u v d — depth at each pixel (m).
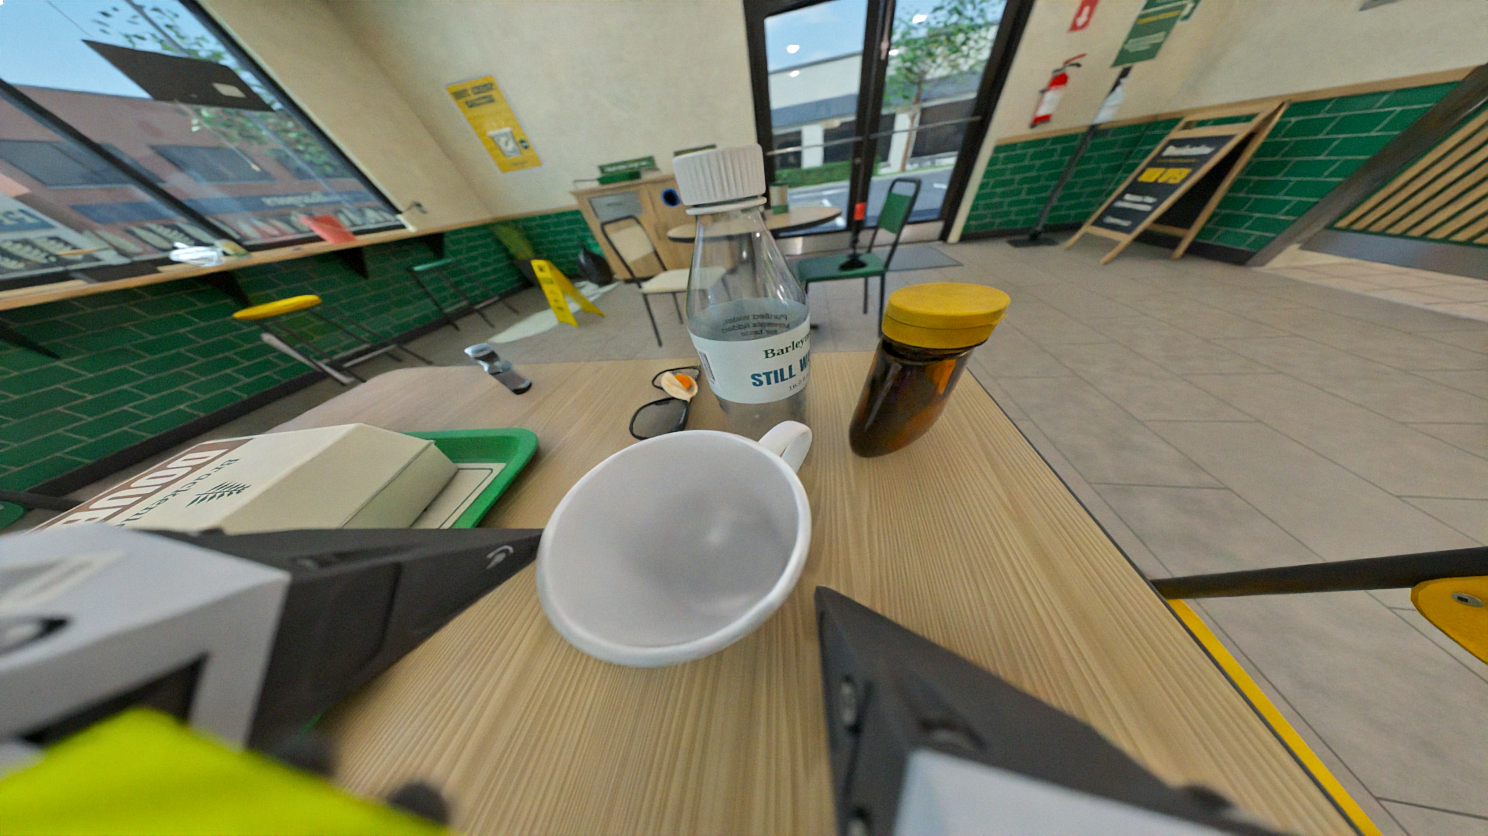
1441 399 0.906
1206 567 0.650
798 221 1.159
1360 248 1.435
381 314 2.492
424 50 2.381
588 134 2.690
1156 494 0.787
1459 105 1.208
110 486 1.435
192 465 0.174
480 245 3.266
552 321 2.625
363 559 0.059
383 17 2.263
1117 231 2.039
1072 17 1.914
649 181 2.471
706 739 0.112
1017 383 1.205
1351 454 0.807
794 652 0.129
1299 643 0.544
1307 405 0.949
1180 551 0.680
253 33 1.928
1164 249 2.163
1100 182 2.538
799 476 0.202
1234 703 0.103
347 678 0.054
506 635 0.148
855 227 1.307
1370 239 1.410
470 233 3.169
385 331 2.515
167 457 1.586
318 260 2.171
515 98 2.550
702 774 0.105
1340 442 0.837
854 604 0.078
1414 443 0.809
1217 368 1.131
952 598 0.137
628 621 0.094
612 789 0.105
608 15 2.129
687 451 0.132
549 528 0.094
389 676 0.140
